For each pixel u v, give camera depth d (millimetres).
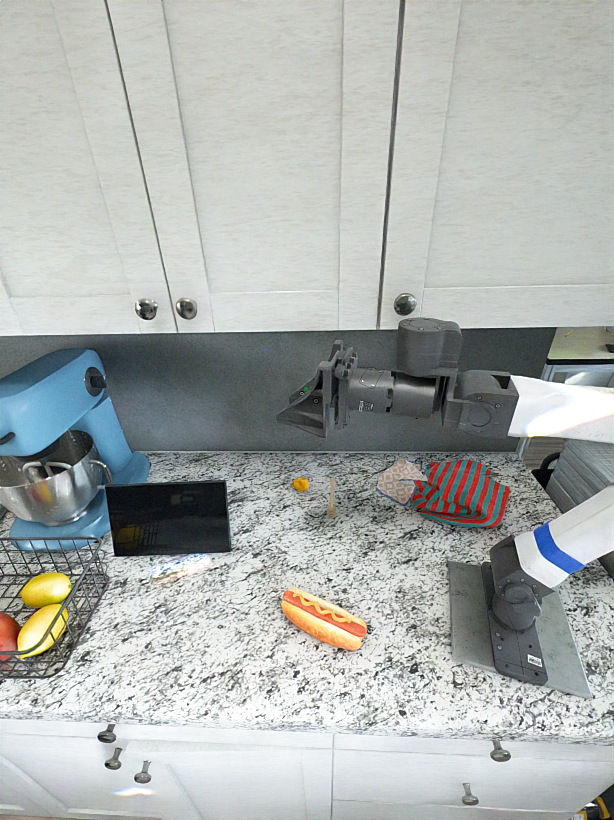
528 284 501
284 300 520
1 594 693
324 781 736
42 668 579
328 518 834
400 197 448
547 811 777
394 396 442
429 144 420
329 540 780
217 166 447
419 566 718
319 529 807
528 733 495
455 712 513
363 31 374
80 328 556
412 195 446
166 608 659
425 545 761
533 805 757
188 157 443
